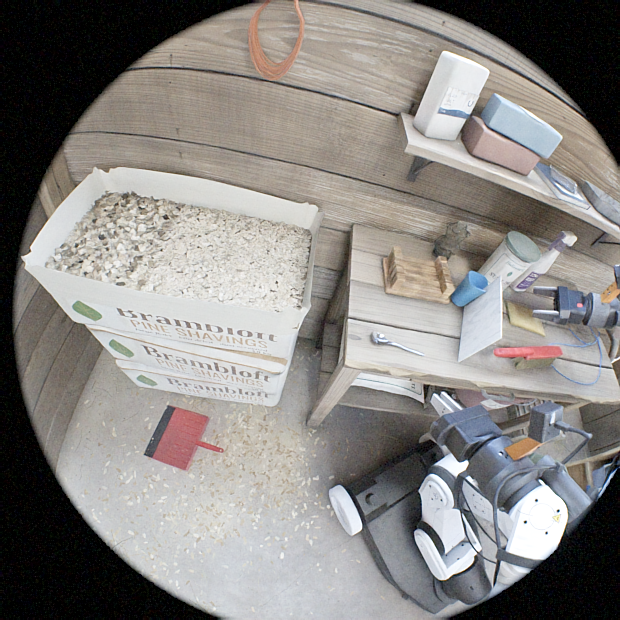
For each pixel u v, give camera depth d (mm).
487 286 751
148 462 1114
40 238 602
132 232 751
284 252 845
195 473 1141
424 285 804
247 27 512
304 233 912
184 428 1226
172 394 1297
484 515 685
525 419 1129
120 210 783
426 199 852
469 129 594
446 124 565
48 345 917
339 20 499
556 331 880
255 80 614
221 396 1246
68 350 1043
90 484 995
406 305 782
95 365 1270
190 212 850
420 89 605
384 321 733
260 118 688
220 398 1280
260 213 899
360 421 1438
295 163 797
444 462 821
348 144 733
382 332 712
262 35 528
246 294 733
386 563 969
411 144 544
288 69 554
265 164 795
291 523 1121
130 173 790
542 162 705
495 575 304
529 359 711
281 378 952
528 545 277
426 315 779
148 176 800
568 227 865
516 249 734
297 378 1488
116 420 1168
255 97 645
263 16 492
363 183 824
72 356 1073
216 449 1164
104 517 942
